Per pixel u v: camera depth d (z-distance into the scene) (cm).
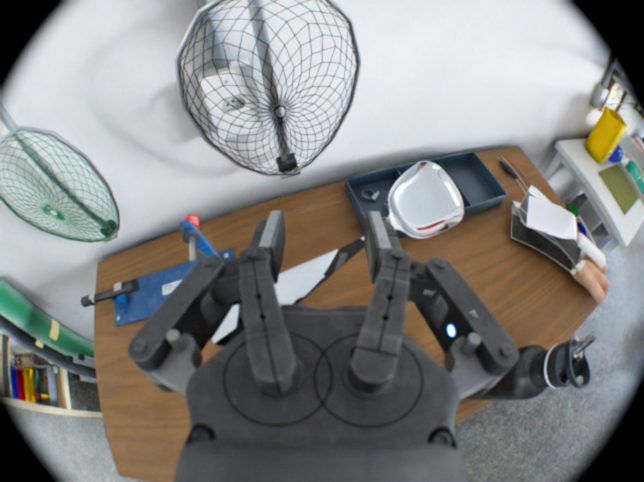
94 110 27.5
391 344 6.8
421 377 6.7
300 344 7.9
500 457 80.8
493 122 56.6
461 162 60.2
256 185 56.0
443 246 50.0
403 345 7.7
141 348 7.0
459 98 47.9
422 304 11.4
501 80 44.0
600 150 57.5
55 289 58.3
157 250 54.3
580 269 37.7
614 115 48.2
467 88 45.6
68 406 73.6
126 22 19.0
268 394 6.4
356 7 28.1
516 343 38.6
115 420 35.0
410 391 6.4
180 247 54.2
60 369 82.5
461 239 50.4
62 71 18.7
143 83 28.5
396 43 34.8
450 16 29.9
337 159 56.4
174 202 51.7
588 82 42.6
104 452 87.7
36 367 78.2
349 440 5.3
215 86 31.2
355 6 27.9
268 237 12.6
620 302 103.8
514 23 29.4
